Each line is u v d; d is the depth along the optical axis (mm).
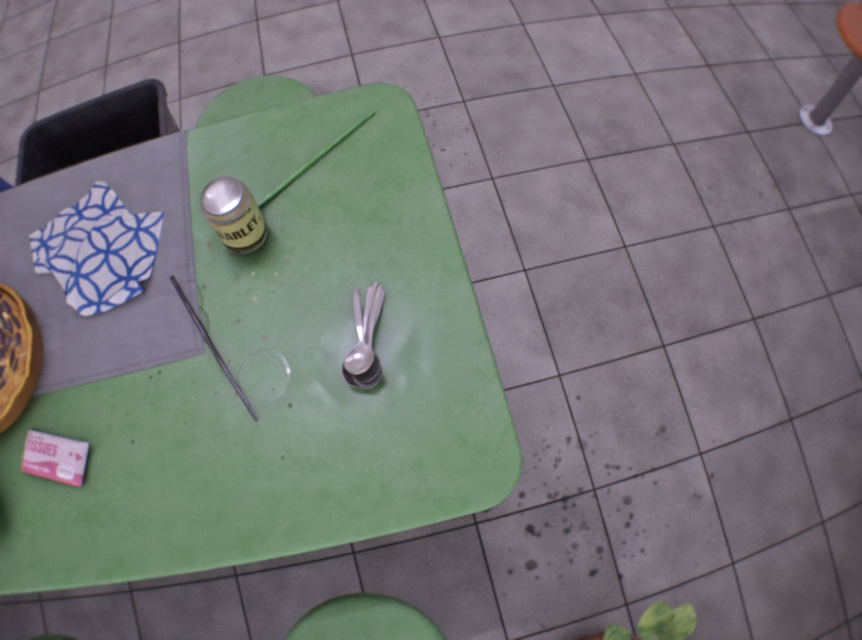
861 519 1317
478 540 1358
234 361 745
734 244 1609
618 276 1582
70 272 773
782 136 1746
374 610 906
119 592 1316
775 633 1233
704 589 1289
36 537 665
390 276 780
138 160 860
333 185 831
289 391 730
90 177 854
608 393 1472
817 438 1404
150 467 699
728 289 1561
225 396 729
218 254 799
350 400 725
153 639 1276
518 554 1343
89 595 1311
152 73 1899
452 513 675
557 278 1584
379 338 751
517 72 1838
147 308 773
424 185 827
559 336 1528
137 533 669
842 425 1412
